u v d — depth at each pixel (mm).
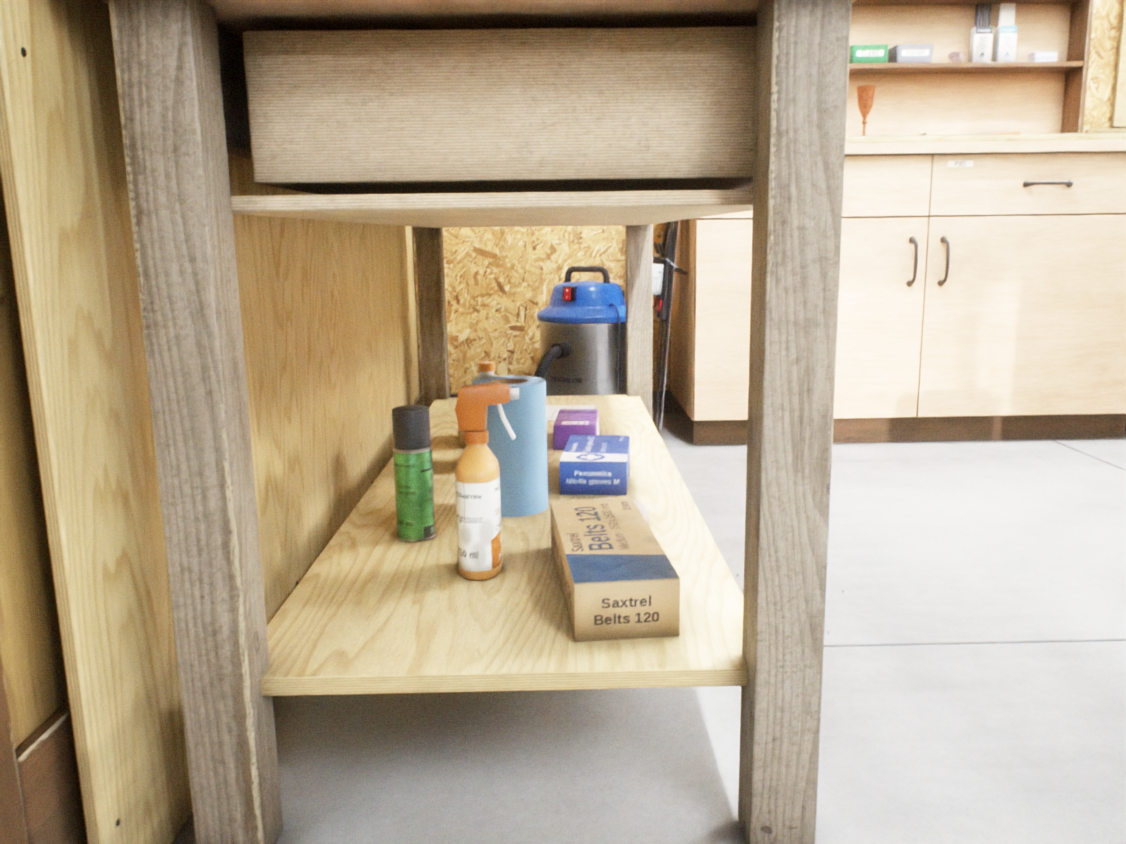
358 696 1340
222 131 884
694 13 919
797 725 952
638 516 1271
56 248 800
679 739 1214
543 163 925
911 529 2058
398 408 1377
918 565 1836
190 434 881
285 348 1467
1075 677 1368
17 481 804
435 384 2611
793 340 874
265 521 1354
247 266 1294
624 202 910
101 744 864
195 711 936
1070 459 2667
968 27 3165
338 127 915
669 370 3415
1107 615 1586
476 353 3389
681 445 2908
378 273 2241
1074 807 1060
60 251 807
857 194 2718
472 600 1167
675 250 2878
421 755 1185
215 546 903
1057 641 1494
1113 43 3219
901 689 1339
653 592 1041
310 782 1129
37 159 773
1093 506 2211
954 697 1314
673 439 2995
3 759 759
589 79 910
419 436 1366
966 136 2680
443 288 2579
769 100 835
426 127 916
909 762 1155
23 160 753
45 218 784
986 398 2845
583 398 2608
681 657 1002
